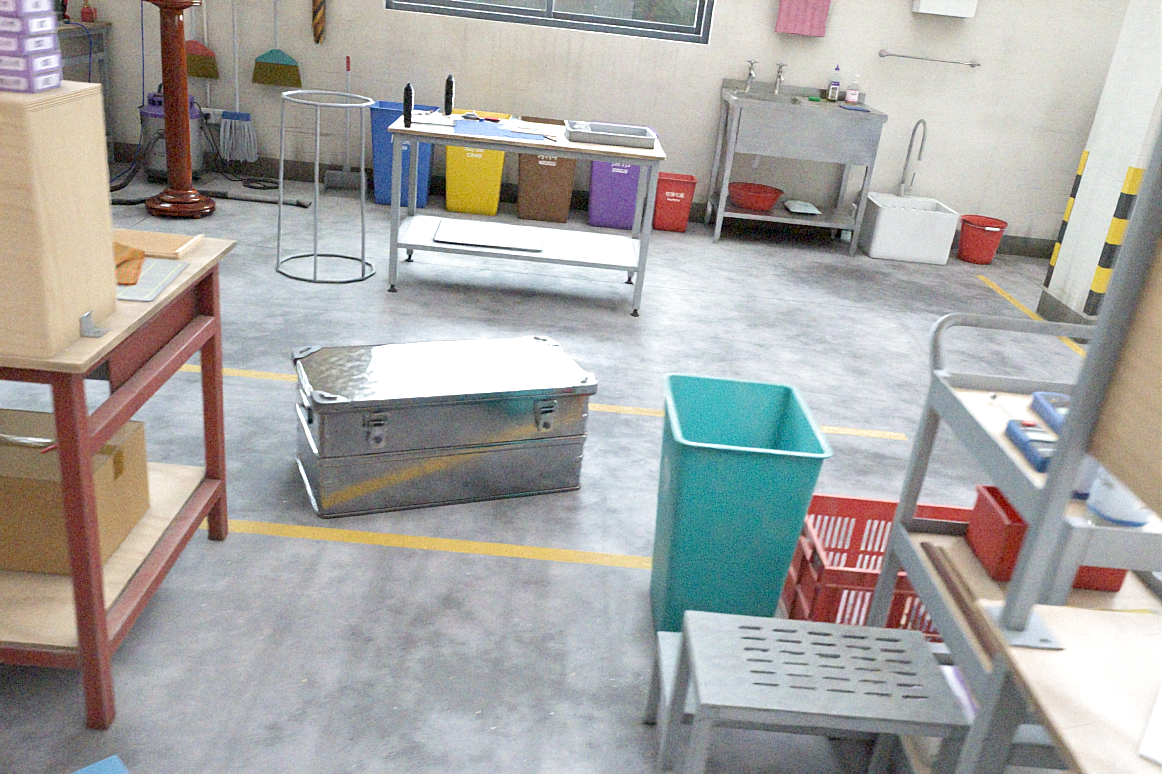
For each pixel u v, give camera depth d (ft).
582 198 21.541
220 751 6.320
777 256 19.693
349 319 13.840
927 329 16.244
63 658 6.159
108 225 5.836
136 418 10.421
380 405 8.728
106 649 6.234
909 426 12.403
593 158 14.352
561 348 13.660
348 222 18.657
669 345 14.230
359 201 20.277
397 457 9.011
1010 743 4.282
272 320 13.491
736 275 18.072
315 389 8.765
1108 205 15.908
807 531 7.890
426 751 6.505
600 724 6.909
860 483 10.791
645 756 6.670
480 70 20.518
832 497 8.340
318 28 19.911
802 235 21.649
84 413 5.610
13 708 6.474
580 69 20.508
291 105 20.793
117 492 7.026
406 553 8.617
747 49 20.353
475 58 20.427
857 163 19.472
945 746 5.160
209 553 8.309
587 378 9.596
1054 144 21.089
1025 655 3.922
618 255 15.479
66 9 19.616
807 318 16.113
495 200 20.163
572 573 8.600
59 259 5.287
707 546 7.124
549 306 15.294
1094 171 16.417
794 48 20.345
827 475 10.887
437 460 9.216
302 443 9.570
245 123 20.674
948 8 19.617
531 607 8.083
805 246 20.728
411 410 8.904
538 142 14.275
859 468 11.135
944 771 5.191
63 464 5.636
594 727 6.875
